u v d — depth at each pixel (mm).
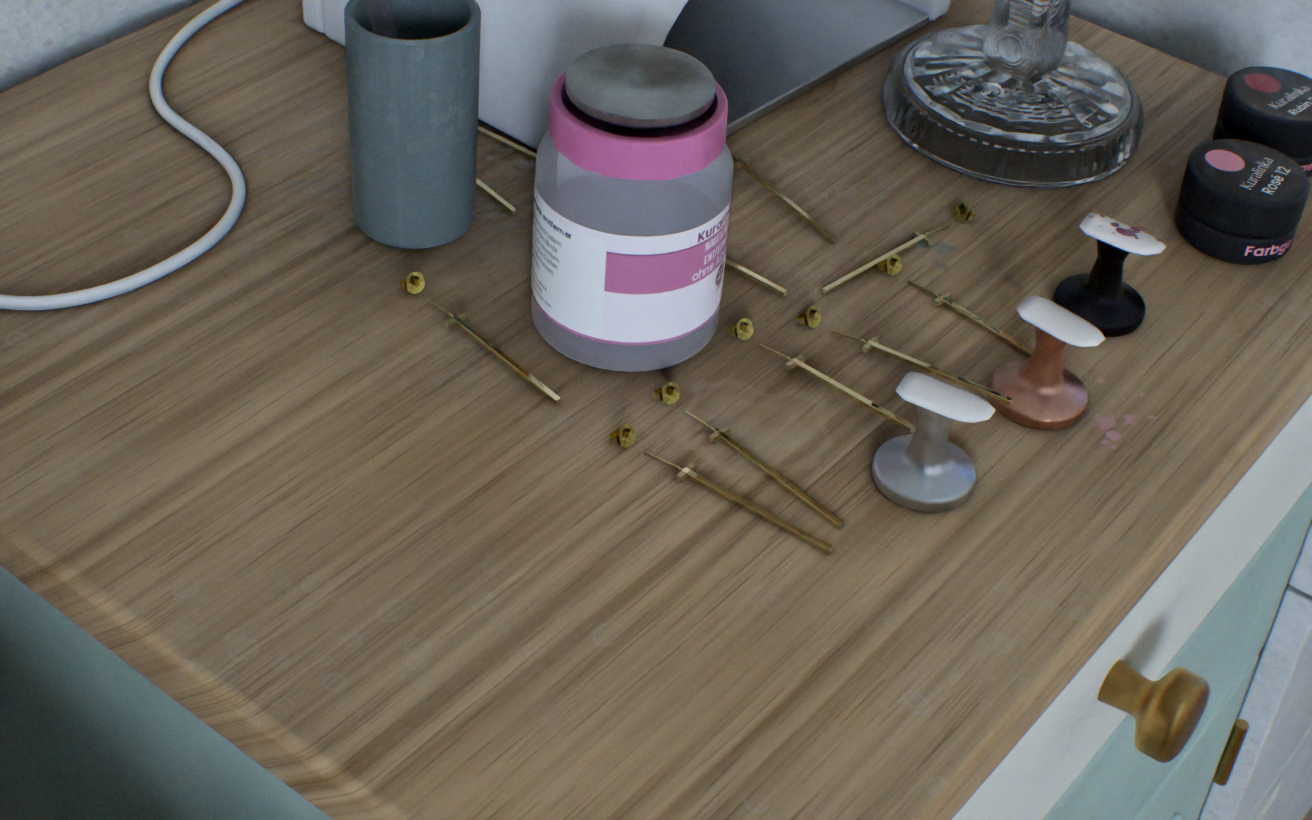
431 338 589
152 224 627
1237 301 633
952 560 528
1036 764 585
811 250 639
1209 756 876
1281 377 602
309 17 728
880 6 768
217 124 677
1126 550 535
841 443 563
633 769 464
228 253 617
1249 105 684
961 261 640
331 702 474
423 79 583
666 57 563
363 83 589
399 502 532
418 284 604
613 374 581
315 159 663
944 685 491
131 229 624
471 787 456
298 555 513
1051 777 611
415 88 585
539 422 562
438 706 475
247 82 700
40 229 621
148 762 544
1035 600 518
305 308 597
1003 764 550
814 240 644
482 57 670
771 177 672
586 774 462
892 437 567
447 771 459
